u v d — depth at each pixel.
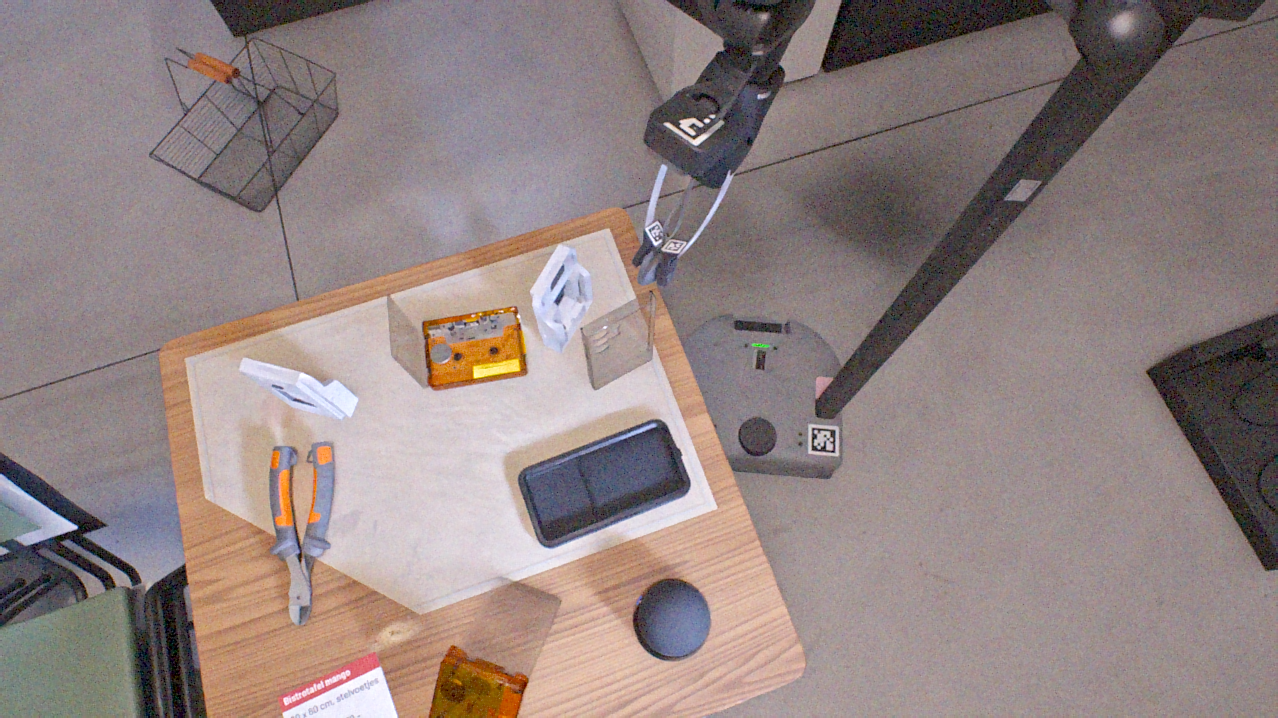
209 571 0.788
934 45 2.015
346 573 0.789
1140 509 1.571
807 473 1.516
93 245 1.770
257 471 0.827
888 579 1.516
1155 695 1.441
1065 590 1.511
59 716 0.884
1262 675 1.454
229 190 1.827
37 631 0.922
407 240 1.782
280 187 1.827
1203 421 1.580
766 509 1.564
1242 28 2.057
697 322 1.714
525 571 0.793
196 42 1.993
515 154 1.872
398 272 0.920
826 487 1.582
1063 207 1.836
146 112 1.910
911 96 1.952
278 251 1.768
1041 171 0.686
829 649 1.467
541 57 1.983
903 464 1.601
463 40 2.002
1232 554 1.539
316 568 0.791
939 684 1.446
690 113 0.538
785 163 1.872
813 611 1.493
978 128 1.918
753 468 1.517
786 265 1.769
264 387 0.781
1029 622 1.488
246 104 1.921
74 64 1.965
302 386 0.741
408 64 1.971
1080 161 1.886
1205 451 1.585
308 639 0.765
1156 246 1.800
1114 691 1.443
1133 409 1.651
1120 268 1.777
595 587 0.788
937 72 1.981
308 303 0.903
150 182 1.834
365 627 0.770
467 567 0.793
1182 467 1.605
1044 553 1.537
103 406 1.627
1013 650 1.469
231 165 1.853
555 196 1.830
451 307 0.901
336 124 1.900
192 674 1.036
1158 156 1.895
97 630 0.922
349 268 1.754
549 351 0.882
